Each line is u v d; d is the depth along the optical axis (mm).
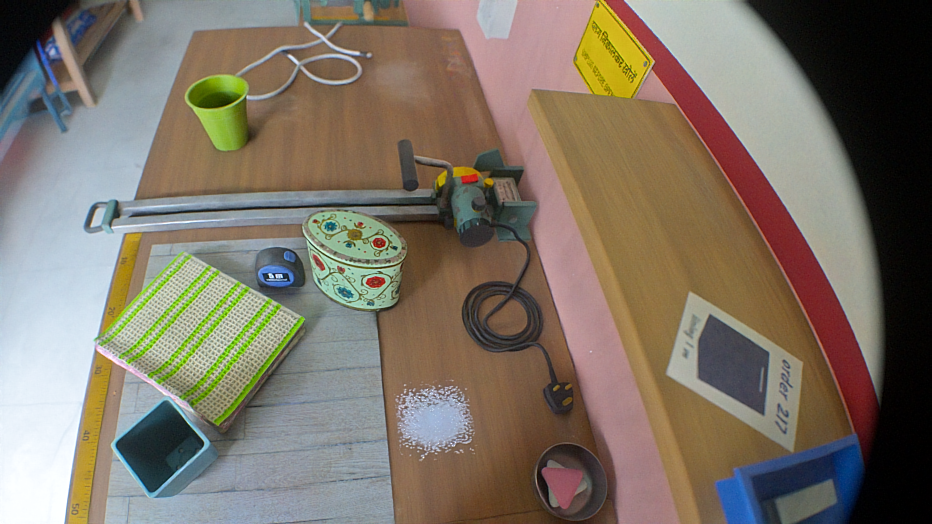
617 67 479
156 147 790
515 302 697
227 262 675
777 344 267
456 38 1084
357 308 651
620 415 542
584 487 559
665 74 406
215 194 744
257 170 781
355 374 608
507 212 730
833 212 251
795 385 252
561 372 645
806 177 270
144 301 605
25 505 1193
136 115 2080
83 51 2080
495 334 658
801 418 242
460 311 678
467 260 728
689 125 380
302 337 627
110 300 626
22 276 1574
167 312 600
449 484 553
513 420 602
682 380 245
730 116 335
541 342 666
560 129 348
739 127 327
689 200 325
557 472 559
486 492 552
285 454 547
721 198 332
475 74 1004
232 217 696
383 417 582
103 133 2000
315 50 994
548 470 559
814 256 273
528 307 695
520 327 675
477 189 677
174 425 516
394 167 817
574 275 639
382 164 818
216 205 715
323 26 1056
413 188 611
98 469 513
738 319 273
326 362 612
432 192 765
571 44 579
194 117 840
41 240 1664
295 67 951
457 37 1087
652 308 269
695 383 245
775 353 262
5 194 1769
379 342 639
